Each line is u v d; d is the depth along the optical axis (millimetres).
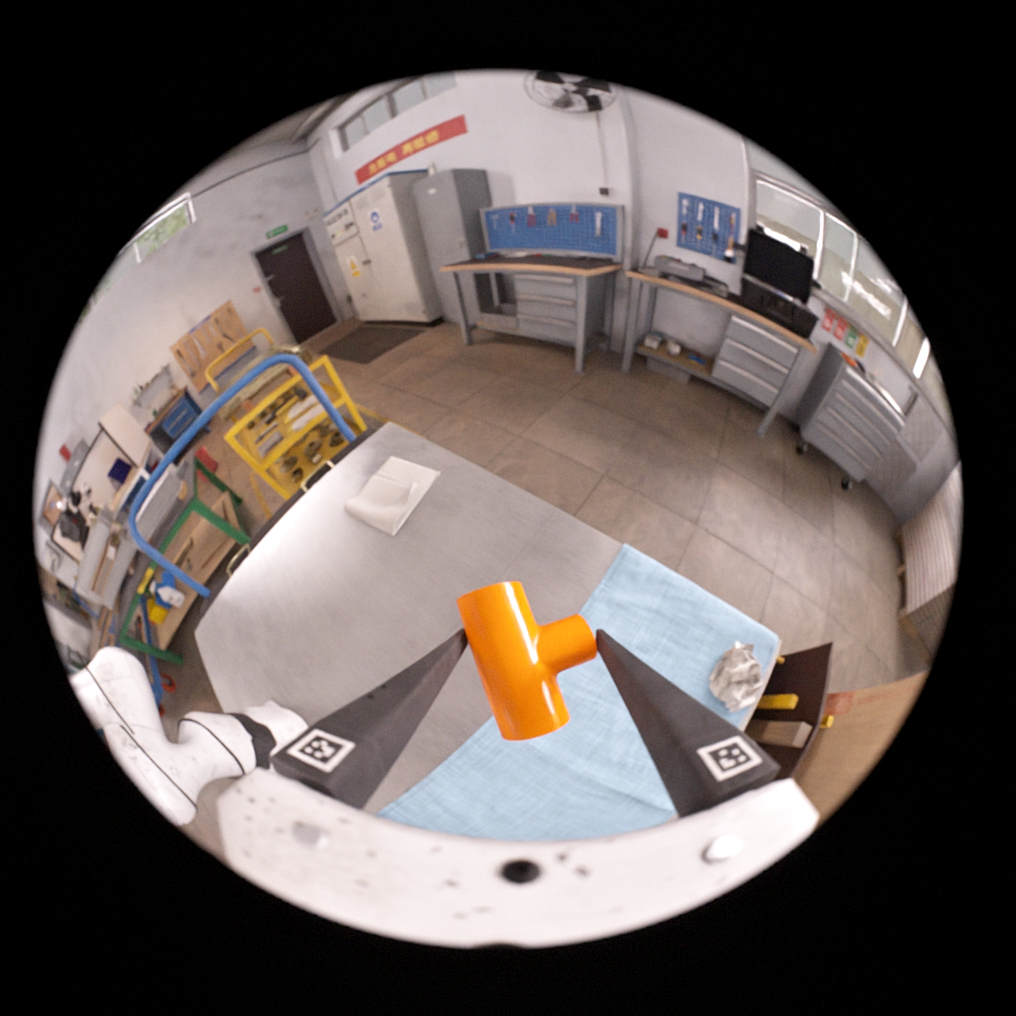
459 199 1272
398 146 880
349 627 443
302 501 626
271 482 1078
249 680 377
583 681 359
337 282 3236
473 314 2373
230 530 1105
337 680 388
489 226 1528
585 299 1337
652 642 373
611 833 191
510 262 1378
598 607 420
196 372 2223
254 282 2147
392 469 634
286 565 527
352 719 59
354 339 2971
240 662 400
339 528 564
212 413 430
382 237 1763
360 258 2148
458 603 162
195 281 1312
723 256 907
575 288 1304
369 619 449
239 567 564
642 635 383
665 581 418
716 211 619
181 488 832
